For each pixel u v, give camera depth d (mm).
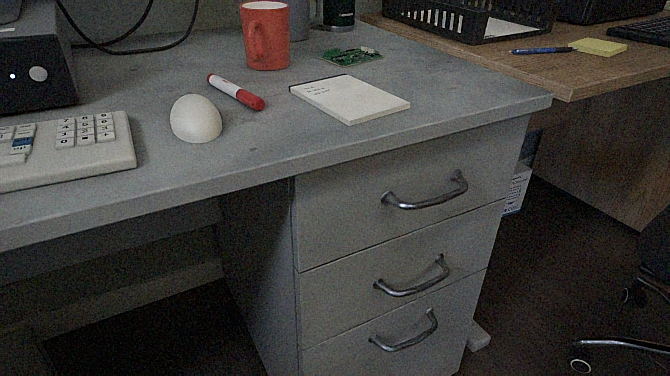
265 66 702
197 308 1225
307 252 577
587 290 1306
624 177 1496
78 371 1060
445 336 908
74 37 851
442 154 614
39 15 602
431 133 551
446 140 603
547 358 1106
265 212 660
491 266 1385
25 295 1061
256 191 676
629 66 746
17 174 398
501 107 595
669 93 1319
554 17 922
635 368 1089
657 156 1391
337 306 670
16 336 847
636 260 1422
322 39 886
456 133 606
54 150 437
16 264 838
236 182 444
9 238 363
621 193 1520
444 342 920
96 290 1148
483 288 1304
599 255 1439
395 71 716
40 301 1088
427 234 693
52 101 549
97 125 480
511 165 713
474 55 808
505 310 1234
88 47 799
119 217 401
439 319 858
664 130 1355
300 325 652
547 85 691
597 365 1093
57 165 412
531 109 630
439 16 905
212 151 472
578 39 901
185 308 1224
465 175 665
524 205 1676
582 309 1243
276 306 757
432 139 588
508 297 1276
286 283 656
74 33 848
